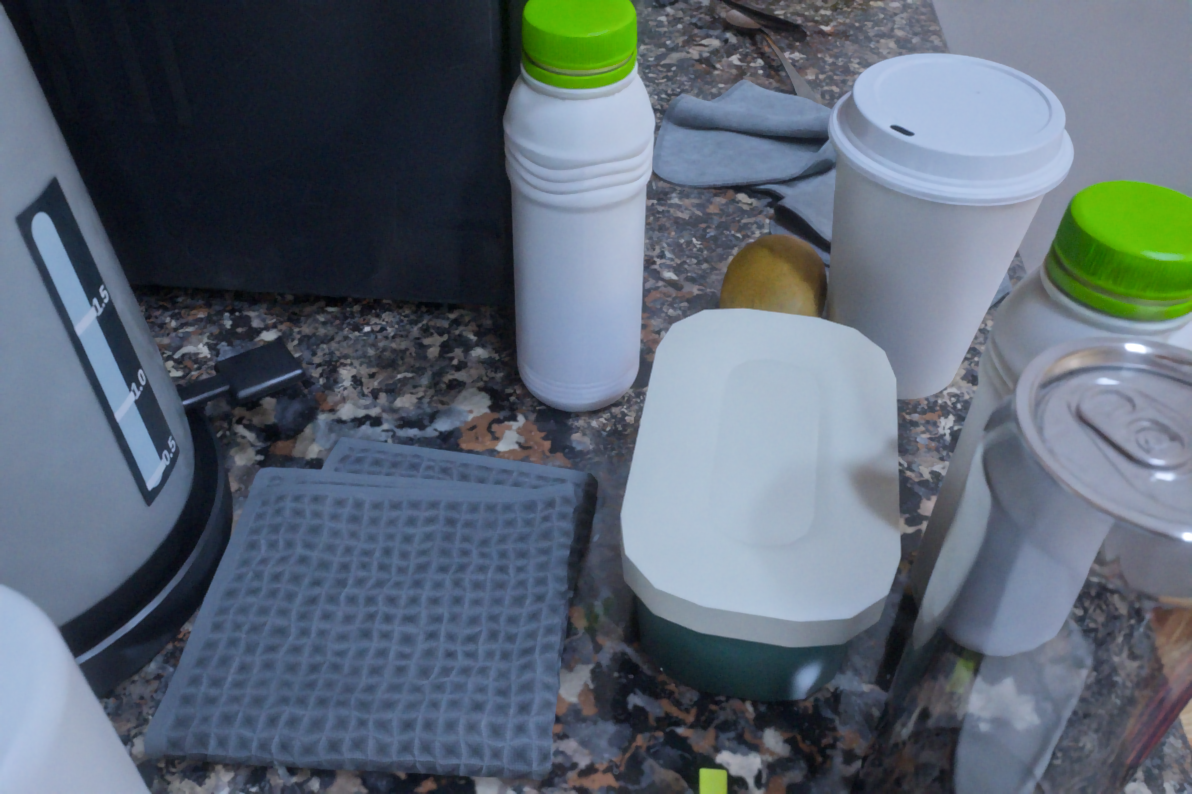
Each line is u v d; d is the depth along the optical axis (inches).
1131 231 10.92
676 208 23.15
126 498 13.88
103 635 14.25
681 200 23.37
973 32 37.49
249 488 17.31
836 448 14.56
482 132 17.35
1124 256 10.75
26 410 12.21
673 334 16.23
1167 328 11.15
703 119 24.90
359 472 17.27
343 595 15.28
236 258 19.50
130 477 13.89
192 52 16.79
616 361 17.86
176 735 13.61
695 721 14.42
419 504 16.51
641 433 14.75
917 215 15.98
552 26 14.19
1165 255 10.65
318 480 16.98
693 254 21.97
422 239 18.89
